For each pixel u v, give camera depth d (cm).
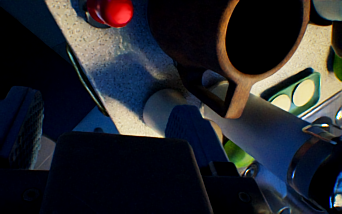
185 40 28.4
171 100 39.6
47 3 32.2
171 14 29.0
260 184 97.8
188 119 12.7
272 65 28.2
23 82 117.2
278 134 33.3
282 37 29.0
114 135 6.3
